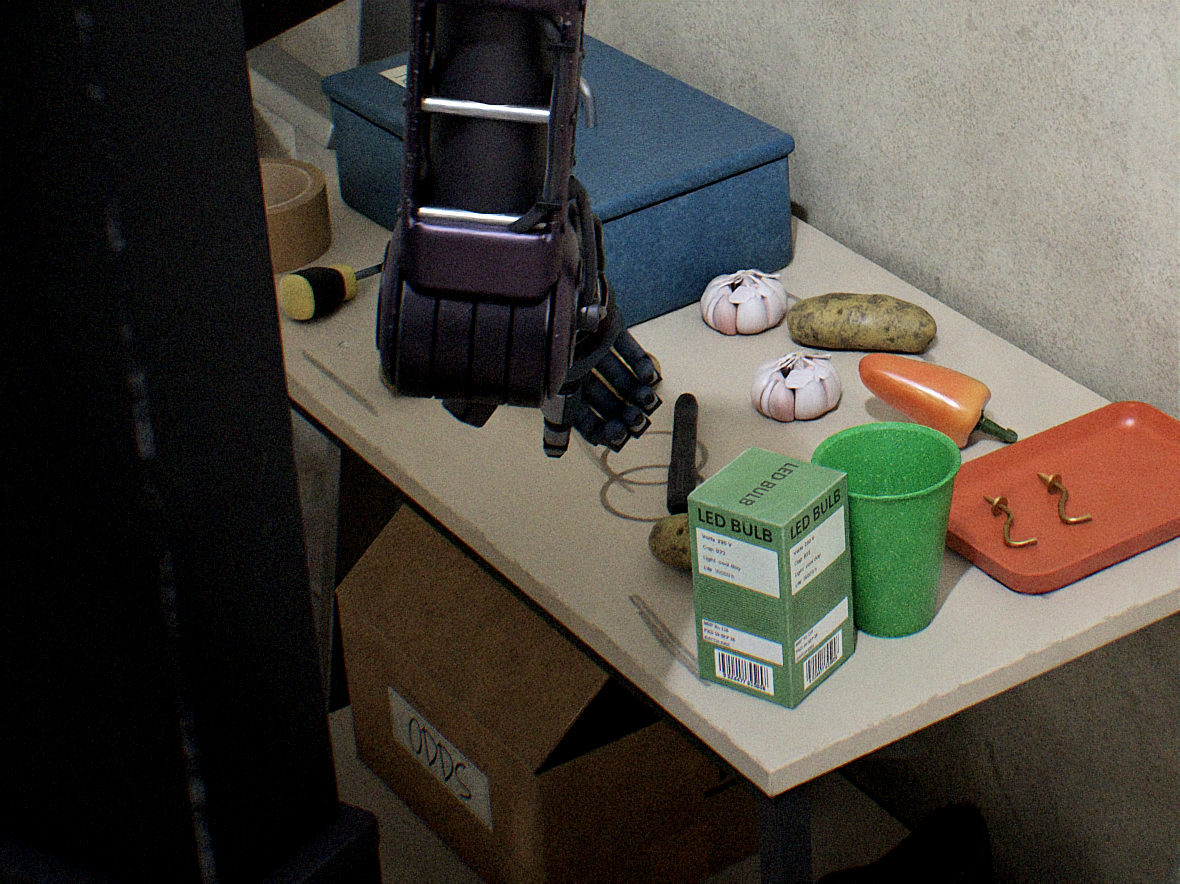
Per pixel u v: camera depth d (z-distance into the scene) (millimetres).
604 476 1993
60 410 1261
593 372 2061
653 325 2177
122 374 1233
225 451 1284
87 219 1209
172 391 1249
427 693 2335
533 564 1902
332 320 2198
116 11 1182
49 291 1237
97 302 1225
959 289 2200
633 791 2270
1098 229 2046
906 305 2123
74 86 1185
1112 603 1844
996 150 2117
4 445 1288
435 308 1411
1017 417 2045
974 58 2109
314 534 3255
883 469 1838
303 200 2265
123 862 1354
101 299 1223
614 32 2509
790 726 1742
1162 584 1860
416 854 2378
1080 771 2240
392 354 1422
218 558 1293
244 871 1346
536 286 1406
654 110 2258
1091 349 2089
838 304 2125
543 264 1399
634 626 1837
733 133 2218
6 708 1356
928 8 2138
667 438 2035
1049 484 1945
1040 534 1909
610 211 2125
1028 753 2291
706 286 2204
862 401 2071
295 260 2269
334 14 2945
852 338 2117
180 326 1246
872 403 2068
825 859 2358
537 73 1360
